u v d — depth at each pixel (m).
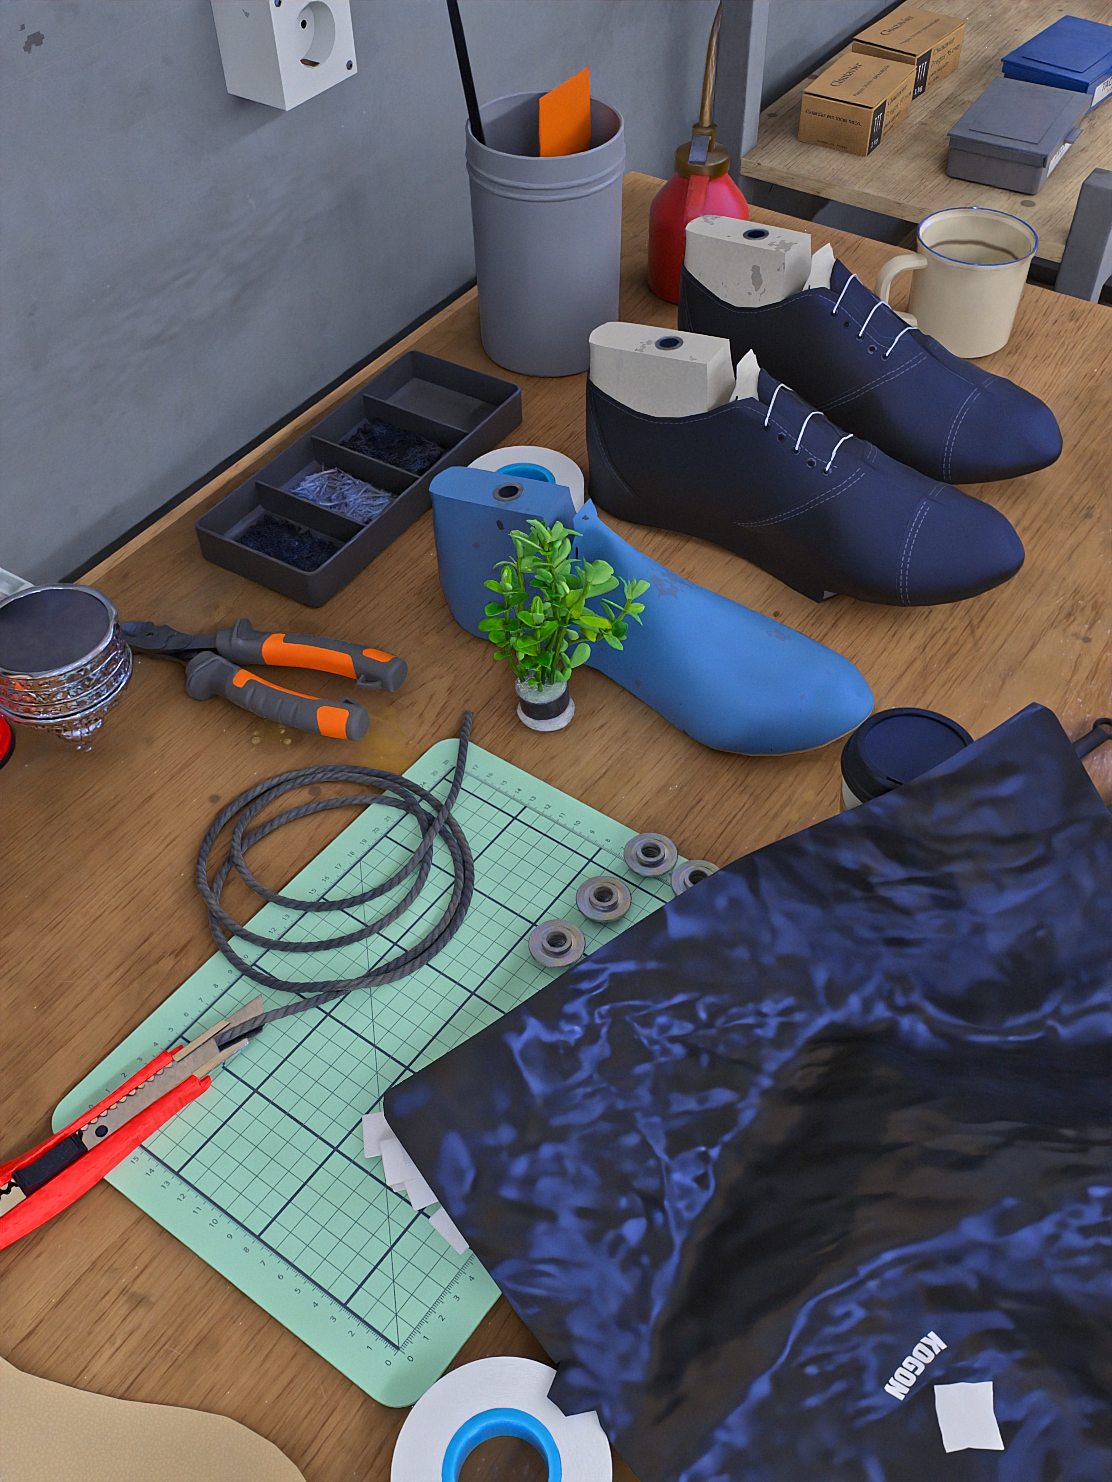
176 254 0.922
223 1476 0.538
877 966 0.661
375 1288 0.589
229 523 0.927
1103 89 1.438
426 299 1.173
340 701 0.798
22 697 0.722
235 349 1.005
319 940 0.710
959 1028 0.655
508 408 0.990
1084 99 1.365
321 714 0.784
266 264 0.996
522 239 0.976
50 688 0.719
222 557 0.902
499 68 1.130
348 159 1.024
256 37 0.860
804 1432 0.528
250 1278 0.593
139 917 0.725
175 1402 0.563
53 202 0.826
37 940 0.717
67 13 0.783
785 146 1.403
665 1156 0.618
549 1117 0.623
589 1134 0.619
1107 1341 0.534
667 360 0.858
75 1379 0.569
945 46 1.475
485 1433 0.544
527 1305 0.570
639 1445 0.531
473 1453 0.548
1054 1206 0.544
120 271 0.889
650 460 0.895
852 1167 0.584
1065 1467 0.545
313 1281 0.592
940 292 1.033
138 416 0.952
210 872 0.744
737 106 1.355
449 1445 0.532
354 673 0.818
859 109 1.357
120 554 0.925
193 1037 0.673
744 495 0.877
